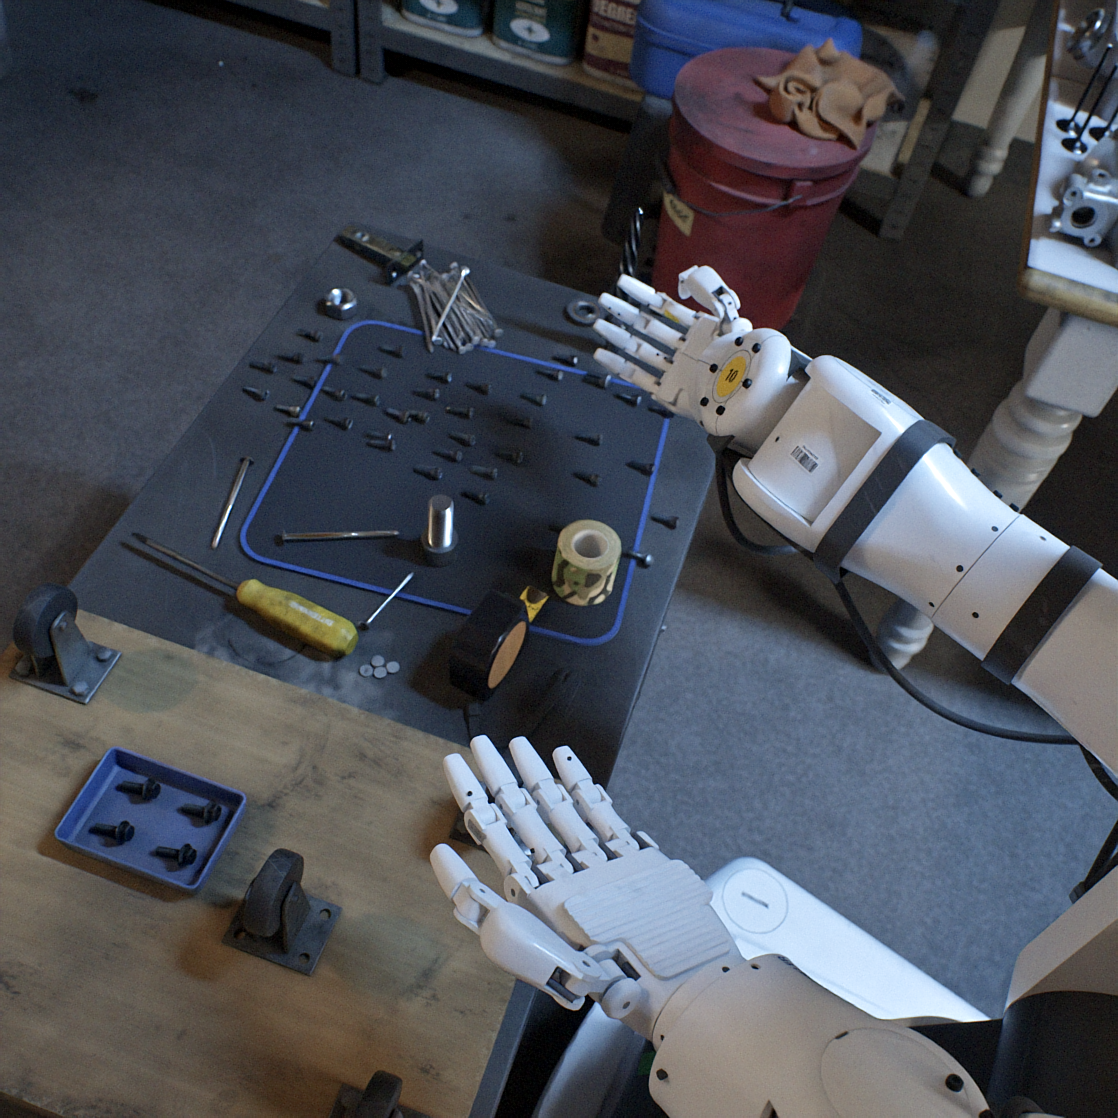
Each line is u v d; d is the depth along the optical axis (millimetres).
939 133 2205
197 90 2419
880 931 1503
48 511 1732
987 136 2430
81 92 2353
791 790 1610
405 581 925
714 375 755
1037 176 1242
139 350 1953
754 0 2013
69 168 2214
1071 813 1645
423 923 735
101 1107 650
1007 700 1749
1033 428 1299
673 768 1607
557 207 2336
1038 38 2236
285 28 2603
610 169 2438
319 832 762
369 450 1008
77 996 683
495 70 2400
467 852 767
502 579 943
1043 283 1127
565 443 1043
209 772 777
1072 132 1291
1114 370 1206
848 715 1696
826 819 1590
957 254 2415
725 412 722
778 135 1702
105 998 684
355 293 1110
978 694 1749
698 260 1859
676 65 2040
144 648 827
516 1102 1324
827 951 1086
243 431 1008
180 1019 682
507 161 2408
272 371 1049
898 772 1649
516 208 2317
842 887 1533
